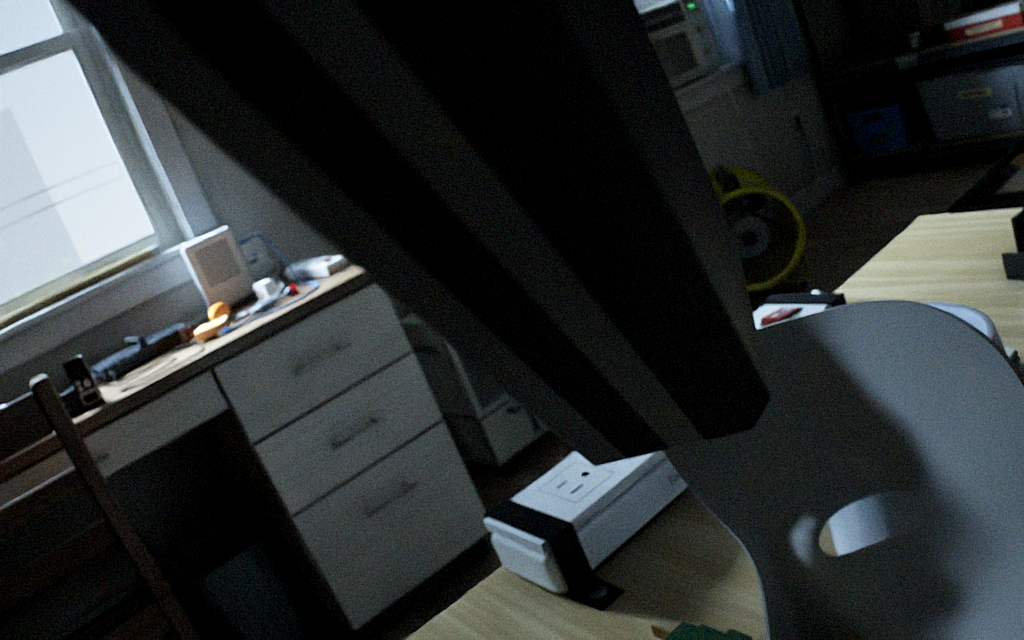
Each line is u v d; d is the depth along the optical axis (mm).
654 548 387
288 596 1758
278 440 1517
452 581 1793
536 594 390
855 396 261
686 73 2921
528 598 389
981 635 223
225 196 2054
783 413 282
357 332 1608
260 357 1499
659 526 404
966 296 495
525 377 53
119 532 1220
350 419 1599
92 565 1417
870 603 254
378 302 1633
